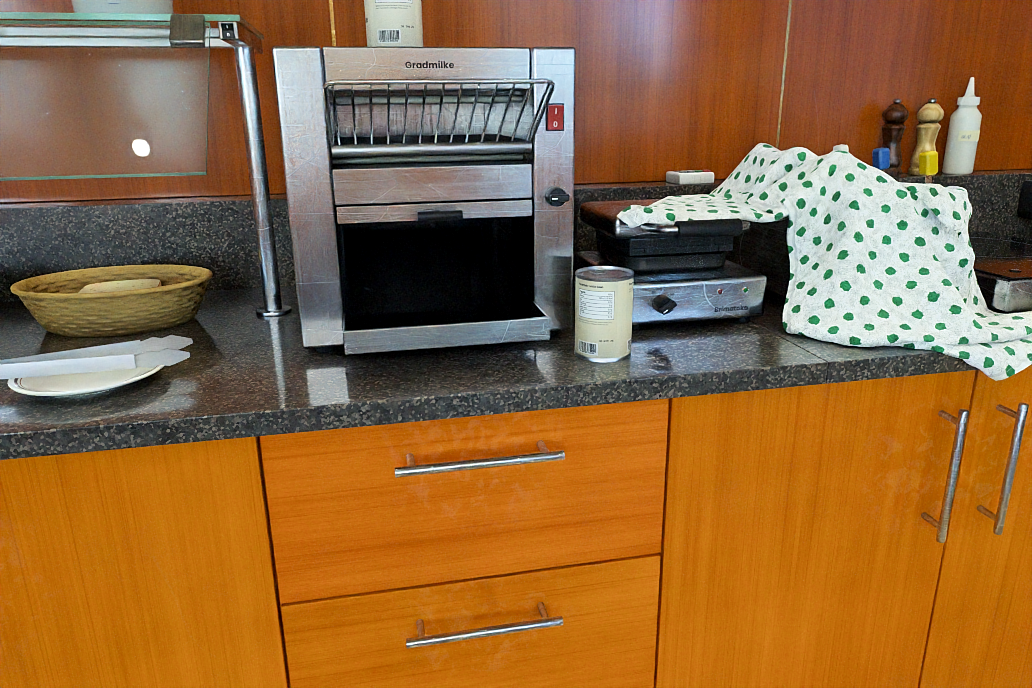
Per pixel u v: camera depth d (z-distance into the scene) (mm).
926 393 1024
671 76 1508
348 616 941
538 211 992
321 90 895
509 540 956
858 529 1070
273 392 868
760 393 969
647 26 1469
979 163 1711
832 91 1587
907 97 1627
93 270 1209
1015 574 1162
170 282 1227
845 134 1622
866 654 1146
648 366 940
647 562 1011
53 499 822
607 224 1101
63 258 1299
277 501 876
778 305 1215
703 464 983
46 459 808
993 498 1106
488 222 1312
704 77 1522
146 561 865
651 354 985
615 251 1162
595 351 954
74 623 869
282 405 830
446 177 961
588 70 1471
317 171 921
